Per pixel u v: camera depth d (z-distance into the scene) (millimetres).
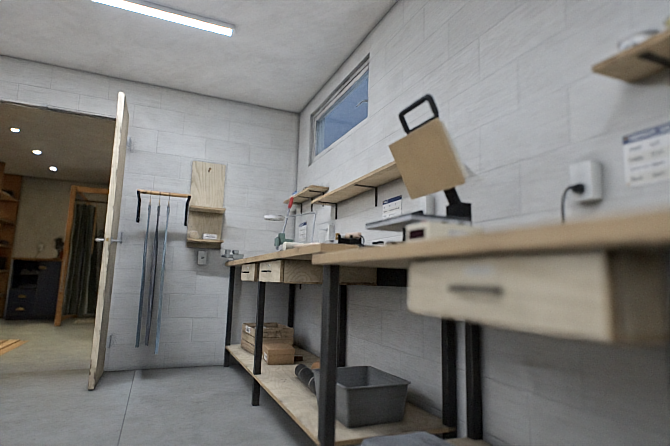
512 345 1514
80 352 4125
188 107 3822
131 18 2782
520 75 1581
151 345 3488
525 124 1539
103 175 7177
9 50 3249
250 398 2681
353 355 2685
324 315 1446
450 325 1786
